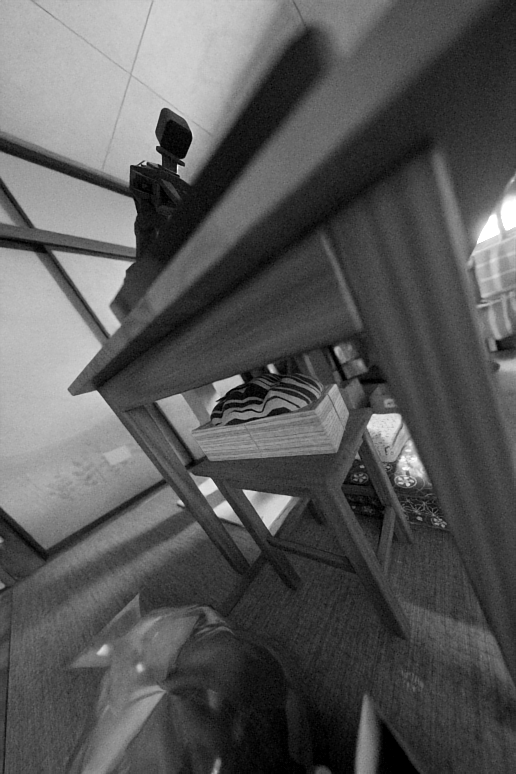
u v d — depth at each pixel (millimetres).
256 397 334
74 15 836
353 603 429
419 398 130
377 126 72
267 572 552
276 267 136
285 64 79
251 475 316
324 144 76
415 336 116
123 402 396
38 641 567
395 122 72
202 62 1065
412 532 533
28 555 875
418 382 126
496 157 109
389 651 351
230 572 585
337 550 549
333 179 89
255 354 179
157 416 1399
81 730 375
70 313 1183
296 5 985
